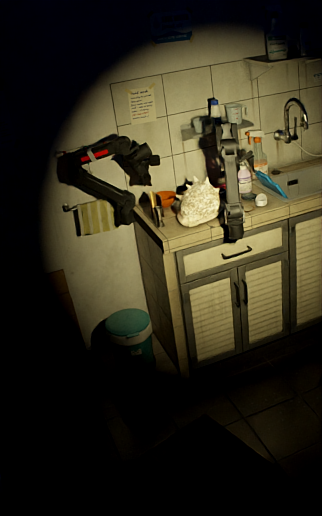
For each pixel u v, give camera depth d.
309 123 2.795
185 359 2.569
